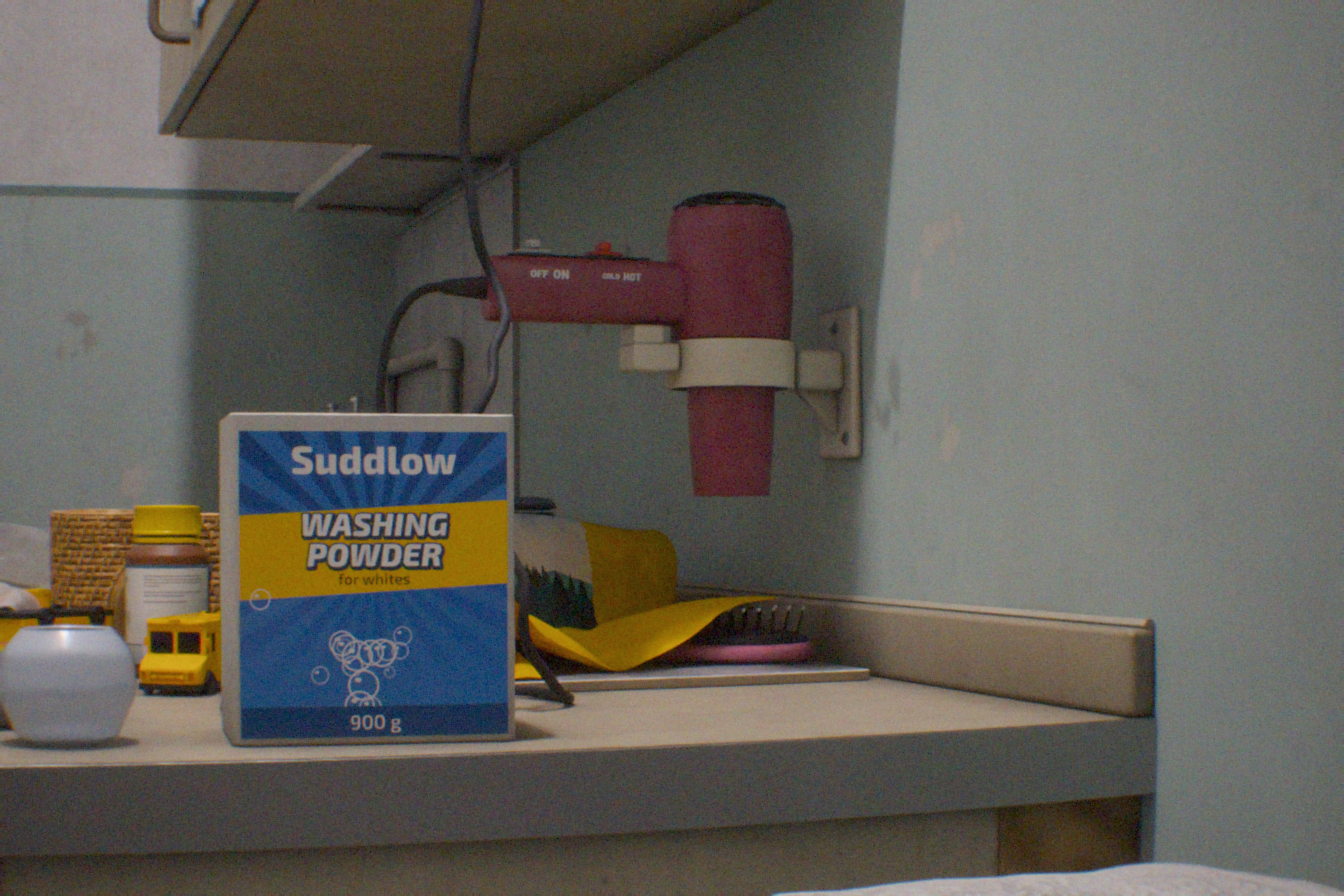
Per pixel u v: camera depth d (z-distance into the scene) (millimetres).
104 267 2511
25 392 2475
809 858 947
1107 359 1046
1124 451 1030
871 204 1316
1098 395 1054
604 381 1839
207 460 2551
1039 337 1113
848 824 954
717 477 1301
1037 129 1112
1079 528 1072
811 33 1405
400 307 1252
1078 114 1070
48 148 2490
